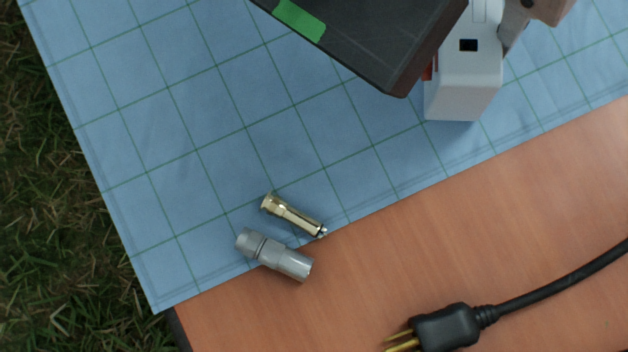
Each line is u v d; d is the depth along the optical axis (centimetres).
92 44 61.9
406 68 36.9
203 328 59.2
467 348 59.0
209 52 61.9
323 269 59.7
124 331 132.3
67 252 134.0
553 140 61.1
